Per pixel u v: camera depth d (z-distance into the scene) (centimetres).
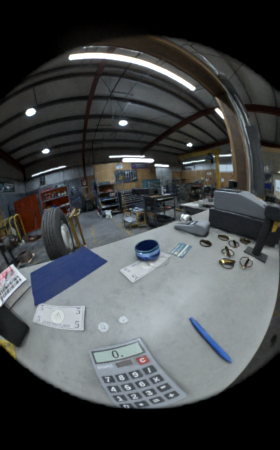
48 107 122.3
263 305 8.7
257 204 28.8
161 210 268.5
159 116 379.2
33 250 211.4
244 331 6.5
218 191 44.8
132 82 147.8
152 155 868.2
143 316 16.6
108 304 19.4
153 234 52.4
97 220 437.7
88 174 659.3
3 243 108.0
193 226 46.6
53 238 104.9
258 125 170.7
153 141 645.6
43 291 18.9
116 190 467.9
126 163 499.3
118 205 521.9
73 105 182.0
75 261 35.0
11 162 215.0
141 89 188.3
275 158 138.3
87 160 625.4
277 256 18.1
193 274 25.8
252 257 24.1
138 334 12.7
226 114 41.8
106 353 7.7
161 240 46.1
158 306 18.6
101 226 360.1
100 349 8.3
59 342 7.3
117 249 42.4
